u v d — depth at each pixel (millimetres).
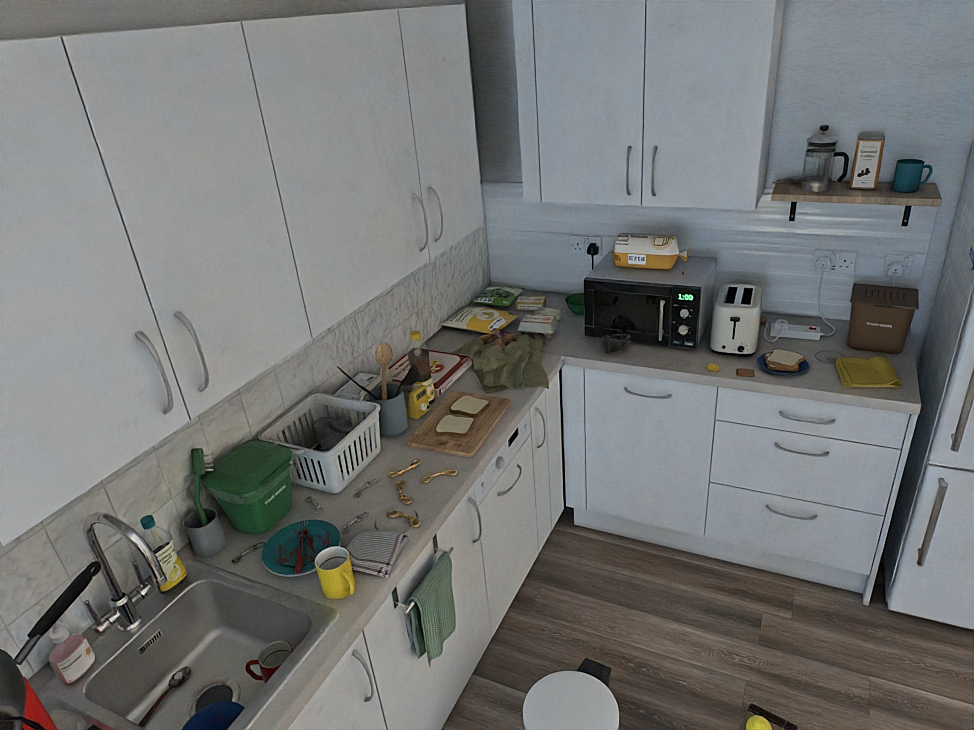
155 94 1217
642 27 2242
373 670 1683
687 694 2310
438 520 1847
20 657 1083
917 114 2288
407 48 1898
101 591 1611
